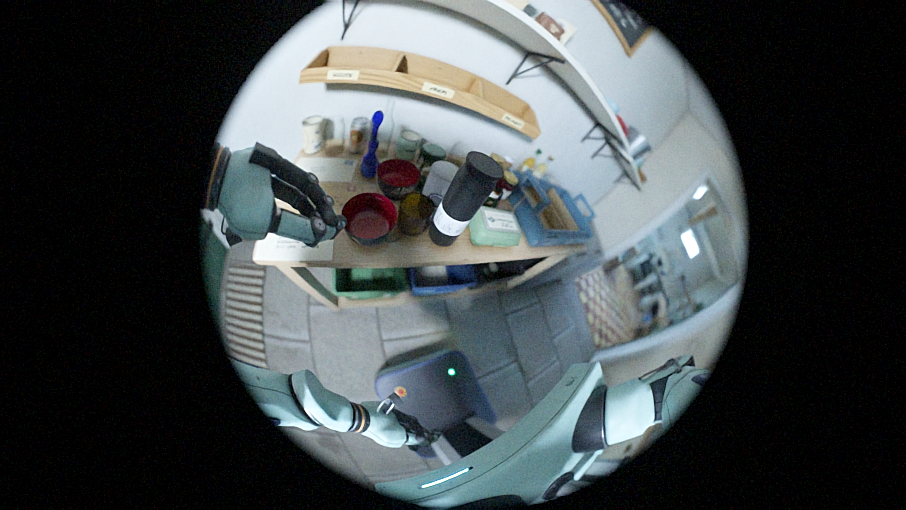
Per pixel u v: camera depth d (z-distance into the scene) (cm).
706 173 41.1
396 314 92.7
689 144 51.0
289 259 21.7
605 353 130.5
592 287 214.3
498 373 97.2
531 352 117.4
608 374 109.4
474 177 26.8
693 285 180.3
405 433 14.0
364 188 40.2
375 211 35.5
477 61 37.4
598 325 176.2
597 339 161.1
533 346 121.5
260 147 5.4
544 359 117.9
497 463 8.9
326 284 78.5
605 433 9.5
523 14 13.9
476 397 62.2
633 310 268.9
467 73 40.0
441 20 22.1
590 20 17.0
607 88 46.1
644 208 105.9
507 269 123.7
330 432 25.1
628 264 366.1
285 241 22.4
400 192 38.4
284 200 13.0
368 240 27.4
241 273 37.6
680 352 47.8
